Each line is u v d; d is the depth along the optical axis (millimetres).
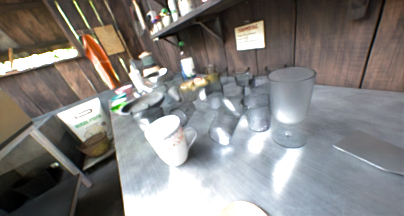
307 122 355
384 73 371
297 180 243
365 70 428
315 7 416
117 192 1256
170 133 288
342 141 276
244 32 630
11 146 822
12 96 1437
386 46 348
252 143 343
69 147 1594
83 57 1701
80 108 1692
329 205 203
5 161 1182
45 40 1759
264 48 598
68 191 1124
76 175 1274
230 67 813
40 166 1680
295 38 499
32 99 1525
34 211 1037
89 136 1733
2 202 1285
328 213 196
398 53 339
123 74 1999
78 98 1756
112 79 1839
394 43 337
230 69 820
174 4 751
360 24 364
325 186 224
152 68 1132
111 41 1777
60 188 1180
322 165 254
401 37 325
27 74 1465
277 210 214
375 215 182
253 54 654
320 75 485
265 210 218
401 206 183
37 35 1679
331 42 424
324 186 225
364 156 241
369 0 336
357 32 374
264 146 326
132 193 310
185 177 309
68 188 1154
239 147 343
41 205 1071
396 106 325
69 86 1682
